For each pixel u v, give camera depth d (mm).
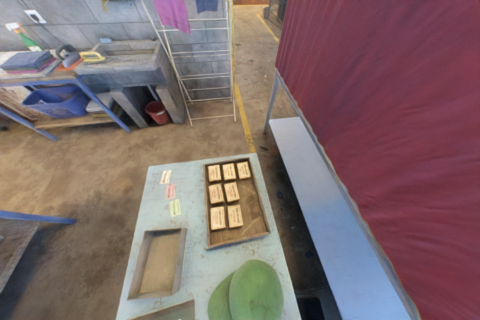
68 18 1306
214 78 1998
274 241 589
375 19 428
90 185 1494
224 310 461
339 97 591
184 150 1758
